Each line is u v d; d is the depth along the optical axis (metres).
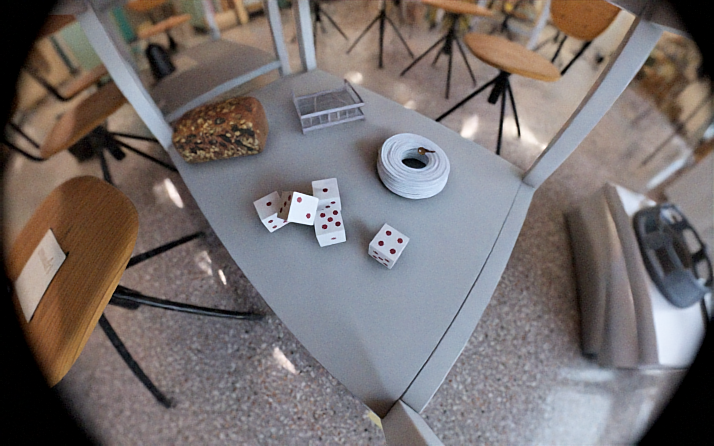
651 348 0.264
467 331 0.321
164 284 0.571
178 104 0.716
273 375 0.464
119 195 0.274
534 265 0.646
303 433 0.388
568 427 0.349
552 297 0.579
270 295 0.349
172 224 0.698
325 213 0.389
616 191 0.522
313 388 0.453
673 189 0.734
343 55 1.581
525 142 1.028
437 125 0.634
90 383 0.342
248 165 0.521
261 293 0.350
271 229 0.412
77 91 0.619
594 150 1.050
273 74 1.382
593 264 0.554
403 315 0.338
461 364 0.488
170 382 0.412
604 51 3.896
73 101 1.531
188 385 0.418
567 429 0.346
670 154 1.188
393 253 0.349
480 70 1.548
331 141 0.577
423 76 1.395
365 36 1.905
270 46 1.756
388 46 1.740
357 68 1.433
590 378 0.418
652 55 2.190
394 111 0.668
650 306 0.310
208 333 0.507
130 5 0.911
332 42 1.780
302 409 0.422
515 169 0.540
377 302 0.349
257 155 0.542
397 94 1.228
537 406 0.401
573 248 0.678
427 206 0.463
